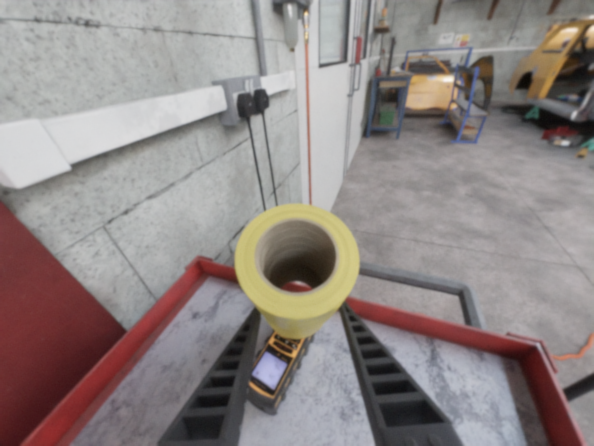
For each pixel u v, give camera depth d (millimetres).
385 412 105
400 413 105
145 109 313
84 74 266
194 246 494
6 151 198
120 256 343
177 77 387
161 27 344
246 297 332
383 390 115
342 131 2031
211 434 110
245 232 144
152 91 349
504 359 244
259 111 574
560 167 2555
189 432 110
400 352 258
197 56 418
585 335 1081
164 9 344
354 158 3155
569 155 2811
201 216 500
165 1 343
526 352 235
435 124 4334
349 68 1871
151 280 404
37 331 257
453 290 305
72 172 272
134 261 367
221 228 576
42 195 249
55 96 246
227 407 108
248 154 640
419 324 267
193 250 493
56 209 263
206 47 435
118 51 296
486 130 3844
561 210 1902
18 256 233
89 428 218
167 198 409
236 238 649
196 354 270
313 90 1081
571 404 876
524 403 212
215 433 110
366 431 205
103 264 322
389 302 1307
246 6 523
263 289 125
